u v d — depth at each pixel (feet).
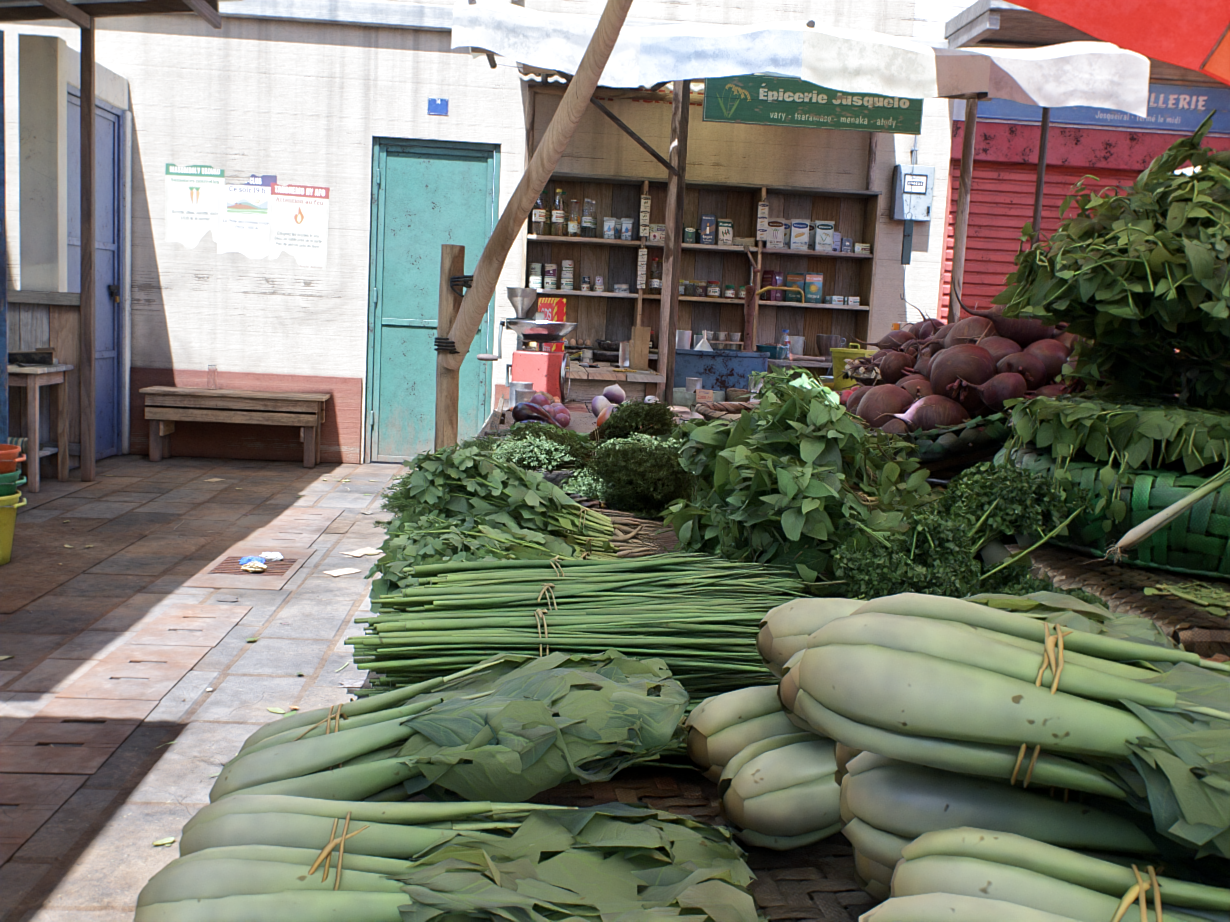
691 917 1.653
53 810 7.907
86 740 9.158
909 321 26.063
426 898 1.629
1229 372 4.450
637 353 18.418
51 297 20.990
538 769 1.948
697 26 14.269
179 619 12.679
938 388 5.727
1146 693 1.420
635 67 14.039
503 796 1.959
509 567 3.185
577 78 7.814
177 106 24.576
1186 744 1.361
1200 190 4.181
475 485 4.281
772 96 16.591
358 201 25.031
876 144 25.264
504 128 25.034
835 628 1.536
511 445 6.132
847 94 16.651
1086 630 2.410
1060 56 14.382
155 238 24.869
